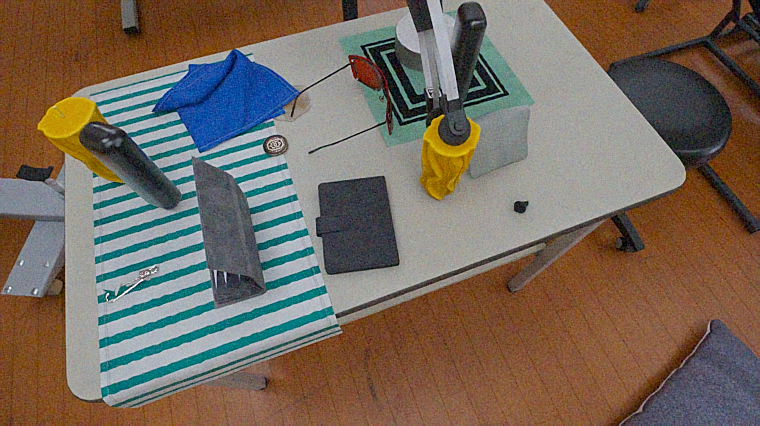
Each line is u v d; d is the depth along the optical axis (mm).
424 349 1190
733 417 988
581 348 1190
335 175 603
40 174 1064
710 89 1010
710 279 1288
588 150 625
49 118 490
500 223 567
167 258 541
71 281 527
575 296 1263
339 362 1173
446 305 1250
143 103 668
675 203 1417
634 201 583
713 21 1873
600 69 706
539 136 637
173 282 526
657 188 593
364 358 1178
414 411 1113
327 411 1113
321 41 738
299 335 506
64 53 1768
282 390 1138
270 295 518
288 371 1161
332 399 1127
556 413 1110
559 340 1201
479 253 546
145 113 658
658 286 1278
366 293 520
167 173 604
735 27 1747
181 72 701
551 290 1272
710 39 1753
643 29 1842
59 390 1134
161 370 474
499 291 1271
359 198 570
